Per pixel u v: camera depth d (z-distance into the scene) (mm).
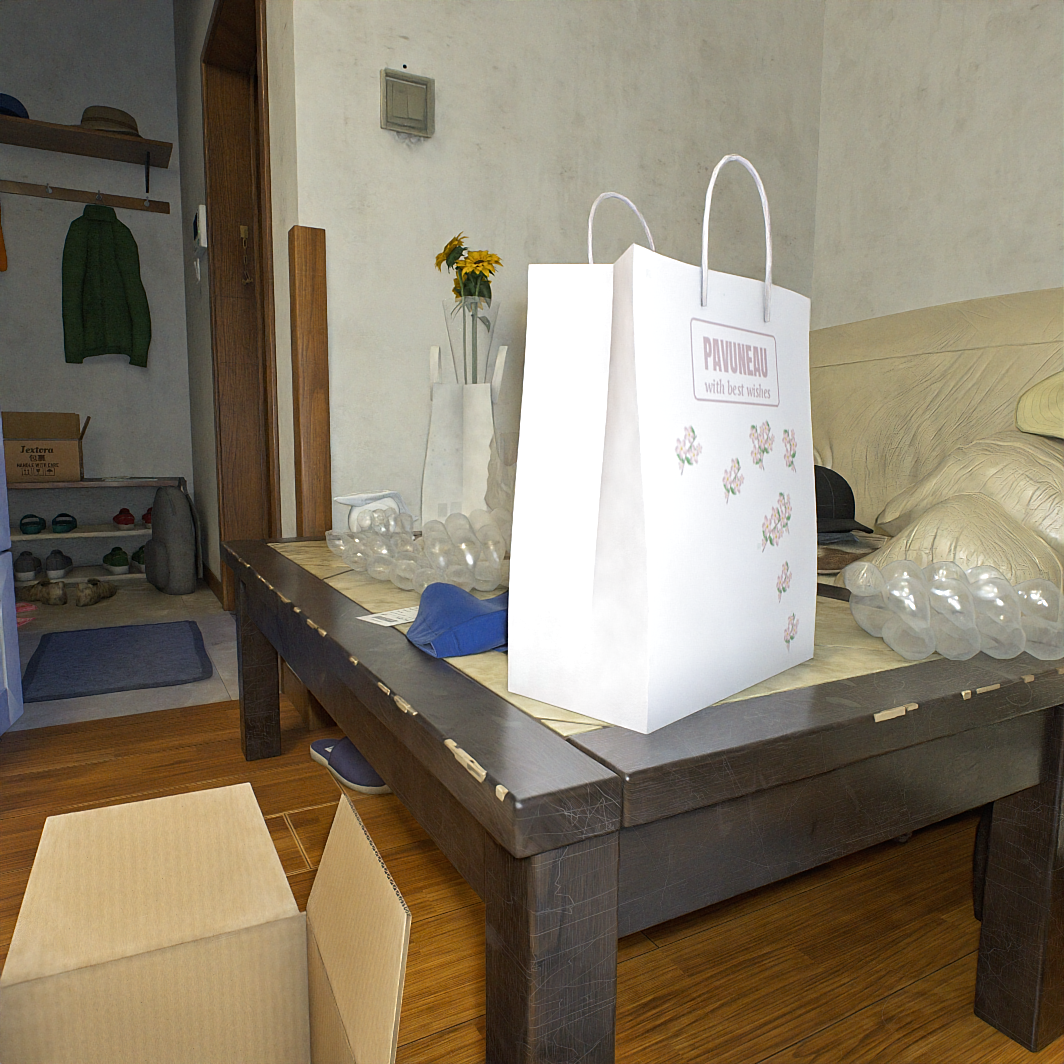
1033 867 794
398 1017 433
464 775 496
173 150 3564
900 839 1226
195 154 3029
